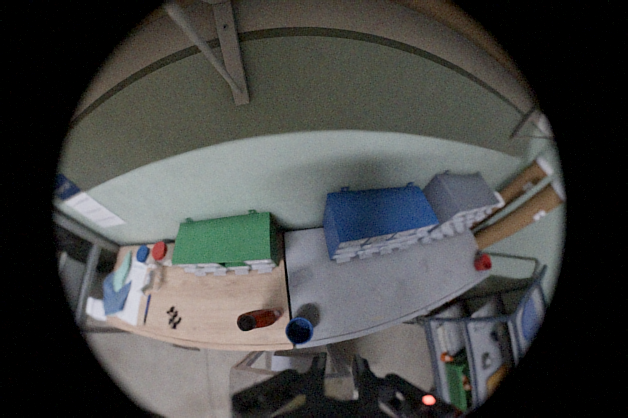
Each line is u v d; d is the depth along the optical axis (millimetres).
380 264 510
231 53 126
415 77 178
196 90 161
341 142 296
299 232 575
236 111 209
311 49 147
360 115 246
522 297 260
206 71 143
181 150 239
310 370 91
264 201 429
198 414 529
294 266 509
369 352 902
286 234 570
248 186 367
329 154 320
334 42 140
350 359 882
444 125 260
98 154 161
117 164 202
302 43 139
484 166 399
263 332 394
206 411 562
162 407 472
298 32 125
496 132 258
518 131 226
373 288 467
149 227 435
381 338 954
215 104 189
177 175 286
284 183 379
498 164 391
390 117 250
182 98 163
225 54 125
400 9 91
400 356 858
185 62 122
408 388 57
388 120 256
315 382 71
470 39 92
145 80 116
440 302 422
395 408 53
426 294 442
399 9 91
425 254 523
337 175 381
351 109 235
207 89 166
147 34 69
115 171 213
